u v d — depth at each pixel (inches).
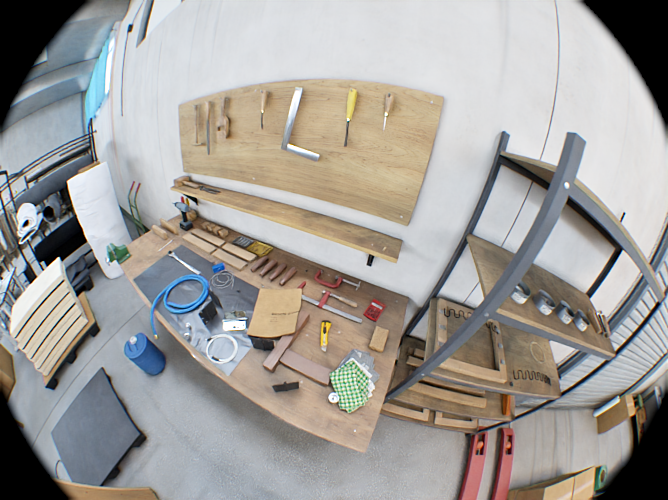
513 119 16.43
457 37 12.77
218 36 21.58
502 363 24.42
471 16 9.07
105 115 58.56
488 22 8.43
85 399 18.32
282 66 24.46
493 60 12.56
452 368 24.81
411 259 36.50
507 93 14.65
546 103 11.72
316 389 24.61
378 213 33.63
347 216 37.16
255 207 38.41
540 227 10.23
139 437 22.18
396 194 30.54
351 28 17.29
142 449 21.25
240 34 21.03
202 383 46.49
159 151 49.83
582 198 7.01
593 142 9.03
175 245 44.54
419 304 41.35
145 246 42.07
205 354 25.25
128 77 33.75
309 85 25.04
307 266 45.36
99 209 48.46
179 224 52.83
